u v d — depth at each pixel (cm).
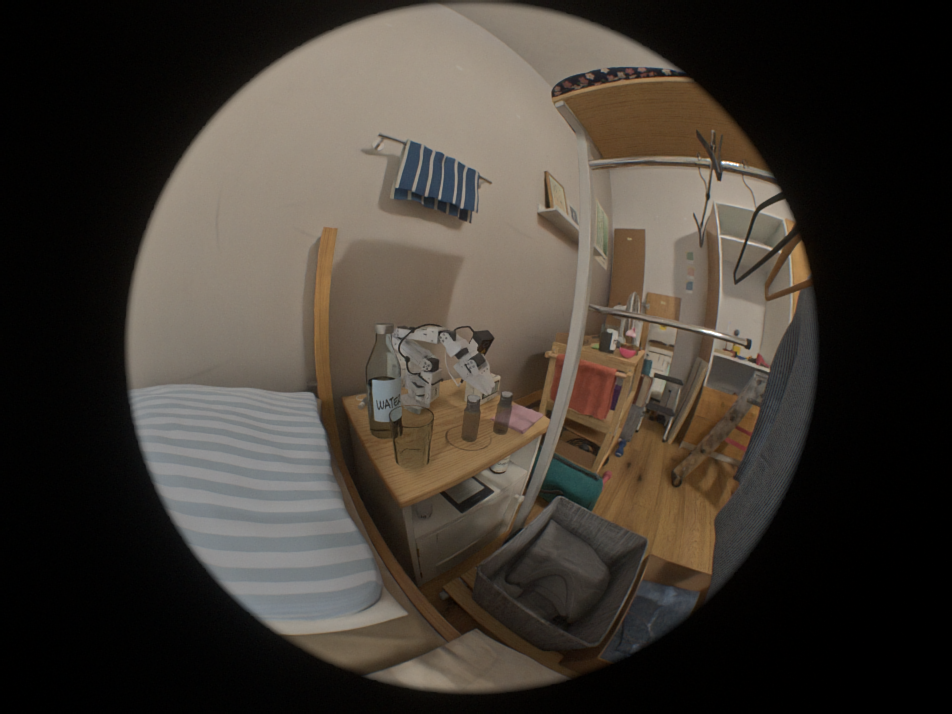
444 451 40.3
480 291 83.5
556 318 129.3
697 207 111.3
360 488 64.9
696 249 125.4
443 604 34.5
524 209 89.9
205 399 15.4
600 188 155.6
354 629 6.5
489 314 89.5
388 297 60.4
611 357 79.0
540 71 67.1
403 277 62.0
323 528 12.4
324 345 45.1
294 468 17.1
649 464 100.9
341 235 46.6
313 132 29.3
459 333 81.3
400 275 61.2
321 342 44.4
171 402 9.4
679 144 18.7
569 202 113.7
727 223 80.4
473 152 64.2
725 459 77.5
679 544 38.9
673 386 157.7
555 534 43.6
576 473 74.7
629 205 170.6
